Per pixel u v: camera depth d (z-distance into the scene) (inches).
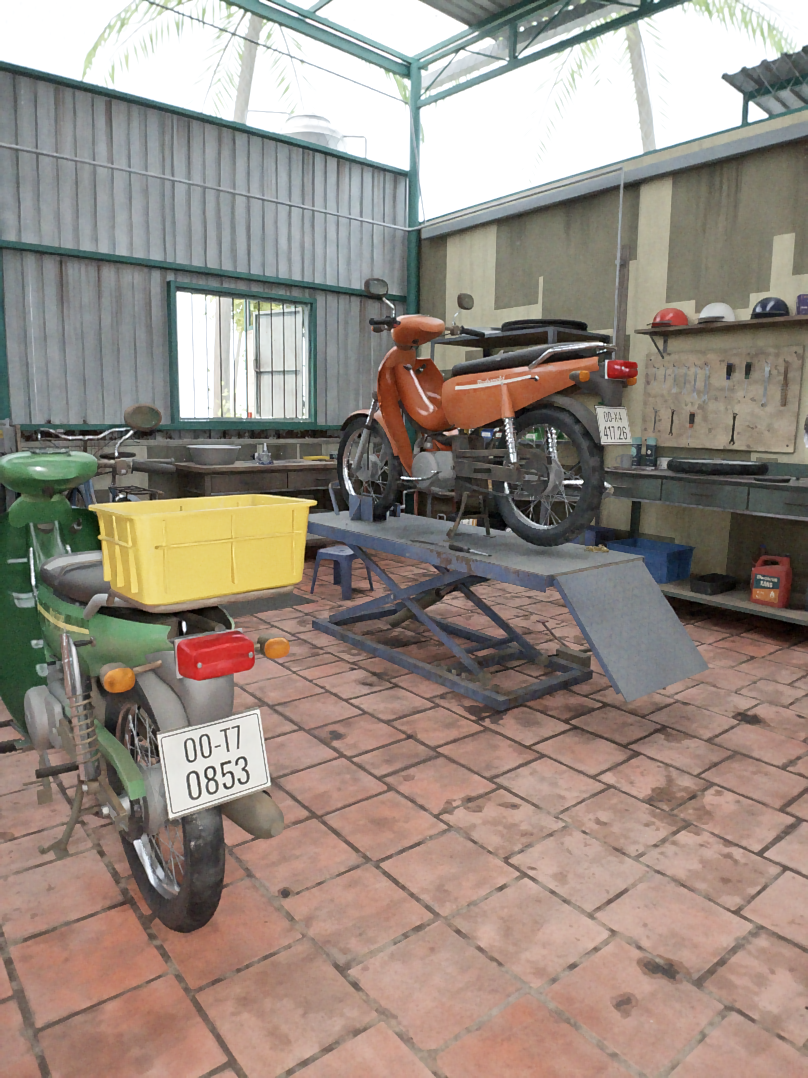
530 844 75.67
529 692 114.53
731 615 168.01
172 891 58.98
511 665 131.73
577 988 55.74
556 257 211.60
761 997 54.62
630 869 71.24
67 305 193.88
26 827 76.41
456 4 215.88
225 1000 53.96
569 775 90.61
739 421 172.73
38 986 54.54
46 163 185.17
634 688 95.42
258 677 123.50
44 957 57.64
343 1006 53.72
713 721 107.55
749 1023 52.10
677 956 59.18
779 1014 52.91
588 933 62.03
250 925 62.45
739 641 147.75
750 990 55.35
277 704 112.19
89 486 173.73
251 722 51.09
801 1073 47.68
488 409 116.67
